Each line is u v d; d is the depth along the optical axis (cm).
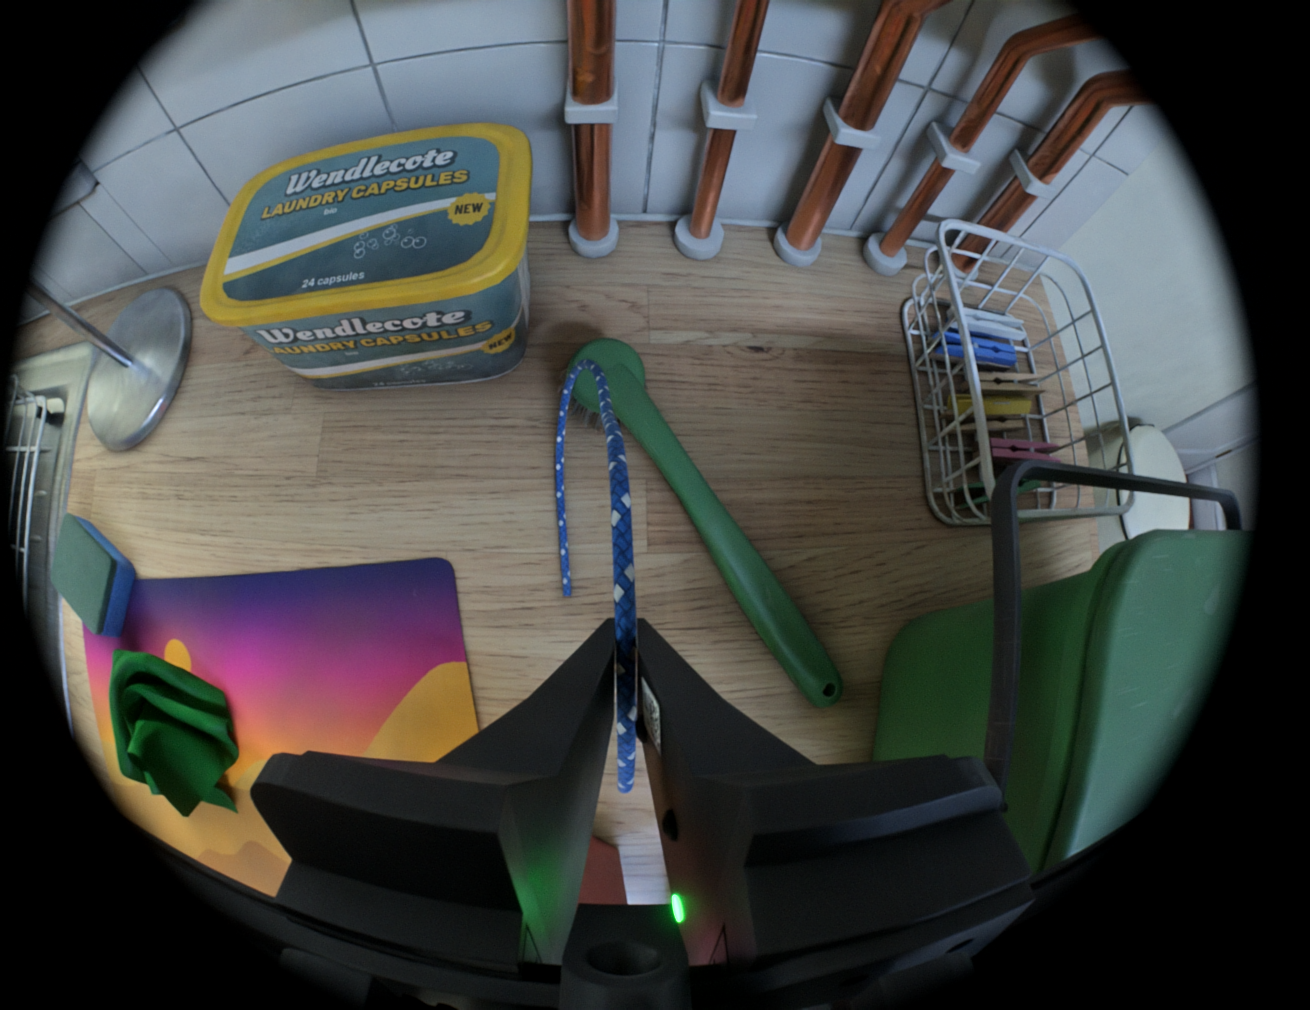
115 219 27.2
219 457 31.9
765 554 32.0
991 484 24.8
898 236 34.5
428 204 24.0
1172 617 11.6
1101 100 17.4
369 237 23.4
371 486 32.0
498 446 33.1
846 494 33.2
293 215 23.8
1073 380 64.5
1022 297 38.5
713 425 34.0
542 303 35.8
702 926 5.7
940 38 20.2
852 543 32.4
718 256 37.3
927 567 32.1
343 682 28.5
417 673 29.0
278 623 29.1
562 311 35.6
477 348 29.7
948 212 34.7
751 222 38.0
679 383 34.6
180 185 26.9
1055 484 34.1
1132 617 11.6
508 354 31.9
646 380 34.6
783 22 21.4
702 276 36.8
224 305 22.2
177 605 28.6
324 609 29.6
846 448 34.0
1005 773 13.5
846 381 35.2
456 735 28.2
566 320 35.5
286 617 29.3
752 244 37.8
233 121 23.4
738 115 24.7
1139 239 32.2
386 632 29.5
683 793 6.9
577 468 32.9
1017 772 14.6
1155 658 11.2
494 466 32.7
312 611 29.5
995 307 37.9
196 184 27.4
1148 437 72.3
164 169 24.8
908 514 33.0
